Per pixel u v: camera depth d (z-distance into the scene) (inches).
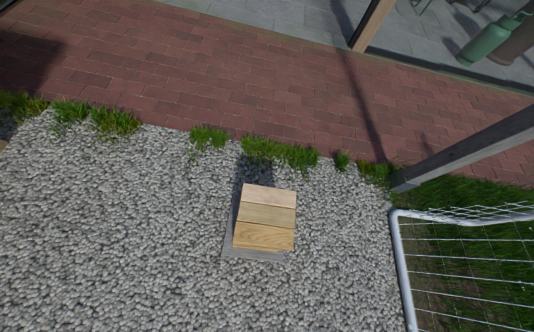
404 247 43.11
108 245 33.55
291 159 45.91
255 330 32.16
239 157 45.28
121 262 32.86
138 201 37.39
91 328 28.83
